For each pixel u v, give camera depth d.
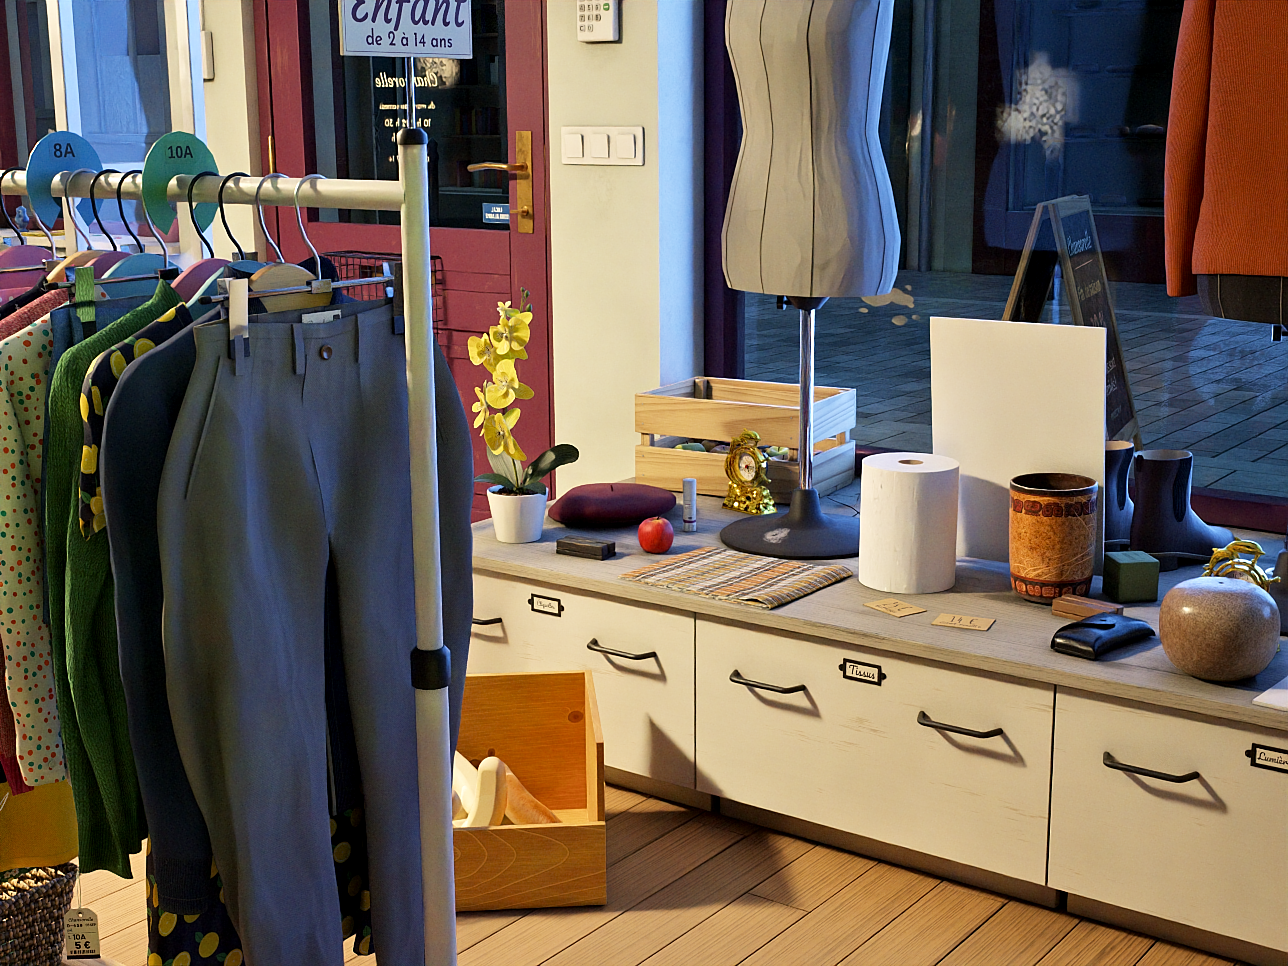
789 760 2.732
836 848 2.777
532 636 3.017
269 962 1.533
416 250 1.418
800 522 3.097
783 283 2.935
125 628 1.451
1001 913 2.550
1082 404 2.748
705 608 2.756
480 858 2.542
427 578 1.477
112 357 1.448
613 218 3.727
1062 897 2.601
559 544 3.042
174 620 1.425
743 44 2.914
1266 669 2.400
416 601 1.487
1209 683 2.344
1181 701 2.305
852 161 2.878
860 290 2.907
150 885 1.568
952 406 2.876
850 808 2.678
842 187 2.873
